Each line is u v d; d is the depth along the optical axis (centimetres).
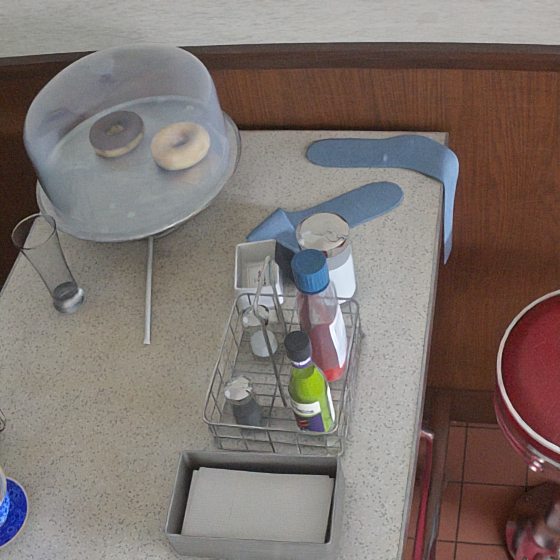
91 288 129.2
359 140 140.8
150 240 132.1
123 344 121.2
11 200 177.4
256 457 100.1
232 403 102.9
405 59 130.2
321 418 102.4
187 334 120.5
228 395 102.4
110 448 110.2
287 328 118.4
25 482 108.7
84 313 126.2
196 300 124.3
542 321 142.1
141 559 99.3
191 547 96.1
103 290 128.6
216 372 107.4
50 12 137.4
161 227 121.4
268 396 111.7
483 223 156.4
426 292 118.6
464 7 122.5
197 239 132.3
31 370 120.7
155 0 132.2
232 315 112.9
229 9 131.1
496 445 201.6
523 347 139.4
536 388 134.0
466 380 195.8
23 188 173.7
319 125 146.2
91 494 106.2
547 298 146.8
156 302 125.3
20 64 145.3
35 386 118.8
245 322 109.3
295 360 94.8
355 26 129.2
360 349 113.3
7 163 168.6
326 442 105.9
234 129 132.8
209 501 99.7
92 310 126.3
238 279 121.5
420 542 166.2
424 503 171.7
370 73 135.6
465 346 186.0
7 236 187.4
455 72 132.0
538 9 119.9
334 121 144.9
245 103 145.6
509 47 125.4
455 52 127.2
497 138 140.5
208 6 131.4
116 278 129.7
